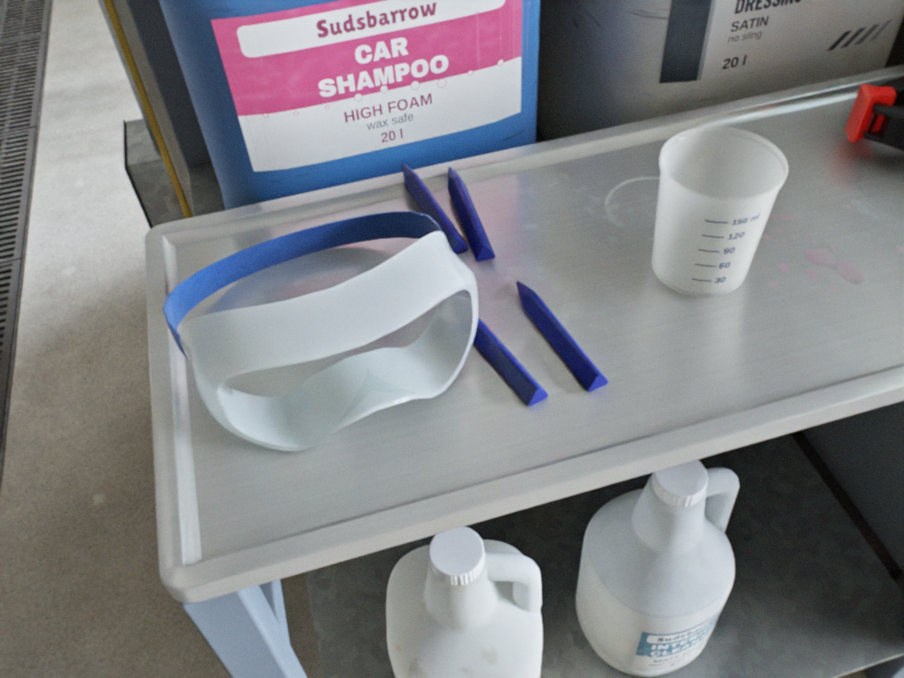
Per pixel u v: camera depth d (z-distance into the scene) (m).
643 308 0.479
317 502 0.401
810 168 0.560
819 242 0.509
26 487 1.253
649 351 0.456
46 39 2.254
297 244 0.517
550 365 0.453
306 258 0.524
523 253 0.517
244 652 0.435
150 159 0.953
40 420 1.341
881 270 0.490
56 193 1.762
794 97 0.606
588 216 0.538
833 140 0.580
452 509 0.386
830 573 0.951
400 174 0.566
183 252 0.534
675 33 0.594
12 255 1.639
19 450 1.302
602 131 0.588
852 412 0.427
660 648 0.816
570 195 0.553
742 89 0.642
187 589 0.366
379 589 0.967
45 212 1.719
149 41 0.738
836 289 0.481
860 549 0.969
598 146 0.585
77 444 1.304
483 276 0.504
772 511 1.009
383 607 0.952
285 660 0.472
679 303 0.480
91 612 1.110
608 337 0.465
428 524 0.386
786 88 0.653
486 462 0.412
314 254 0.526
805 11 0.603
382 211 0.552
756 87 0.644
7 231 1.688
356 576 0.980
